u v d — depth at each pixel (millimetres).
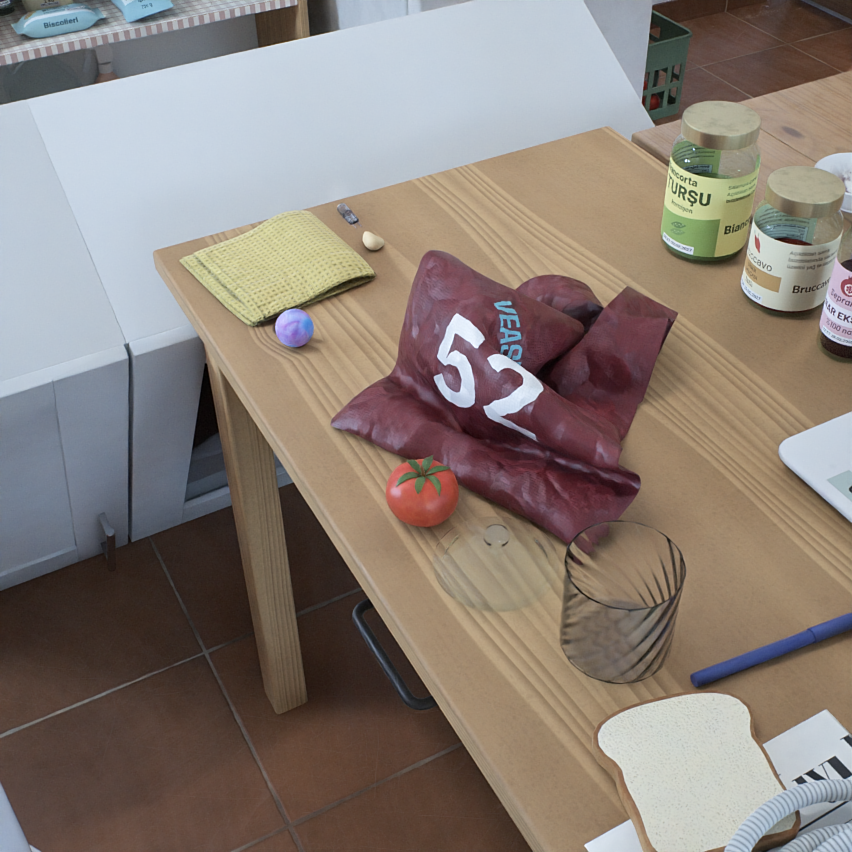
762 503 940
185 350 1320
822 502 940
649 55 2978
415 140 1471
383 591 874
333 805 1581
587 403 1035
